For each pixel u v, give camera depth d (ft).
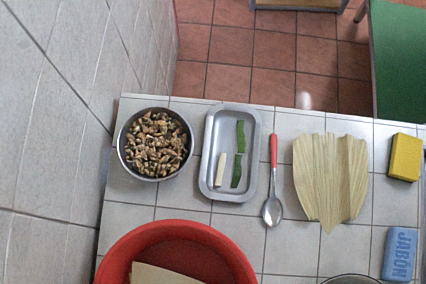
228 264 2.388
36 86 1.517
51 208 1.794
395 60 5.124
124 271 2.370
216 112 2.608
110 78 2.581
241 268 2.161
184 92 5.793
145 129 2.533
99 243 2.456
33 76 1.477
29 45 1.403
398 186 2.546
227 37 6.013
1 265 1.322
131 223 2.489
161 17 4.192
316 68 5.893
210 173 2.556
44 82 1.589
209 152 2.549
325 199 2.524
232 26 6.069
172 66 5.530
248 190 2.483
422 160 2.587
